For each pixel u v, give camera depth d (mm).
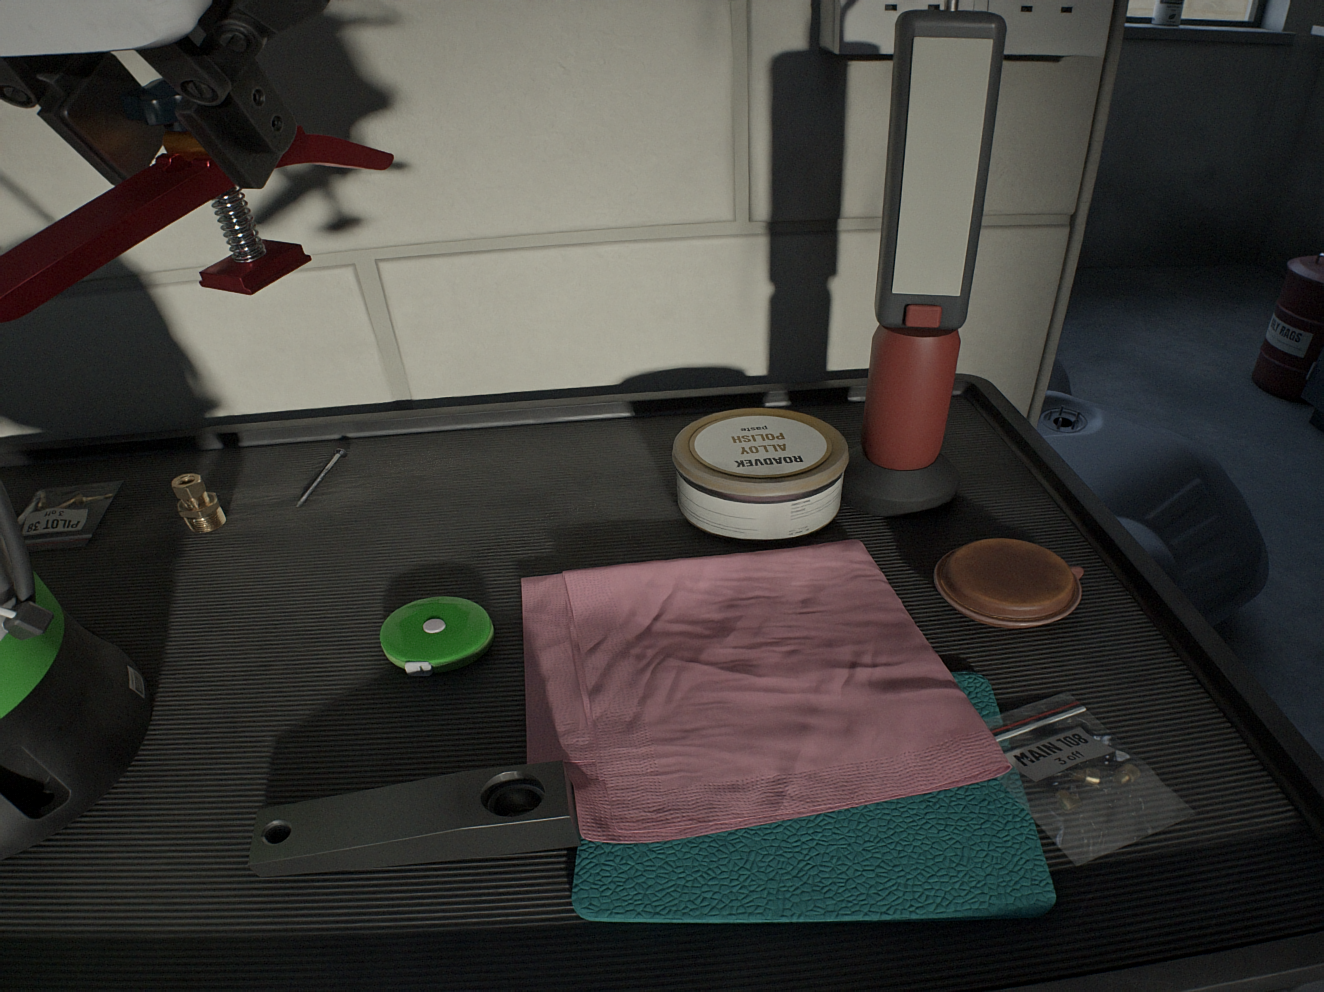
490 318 586
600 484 530
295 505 525
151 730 372
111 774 342
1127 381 2501
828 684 374
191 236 526
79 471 572
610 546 478
